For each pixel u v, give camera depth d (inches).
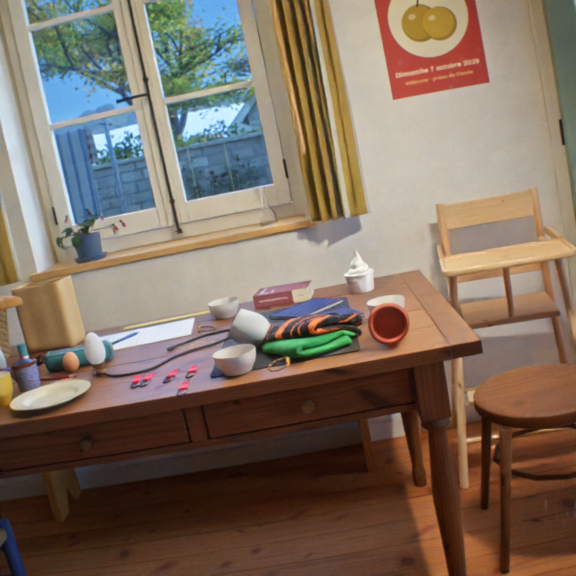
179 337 84.27
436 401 63.75
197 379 66.19
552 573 72.37
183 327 88.60
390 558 82.15
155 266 111.96
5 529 69.19
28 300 90.16
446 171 108.02
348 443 115.92
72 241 109.42
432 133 107.03
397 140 107.38
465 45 104.43
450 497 65.60
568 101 103.07
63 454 66.73
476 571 75.95
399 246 110.34
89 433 66.25
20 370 72.76
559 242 90.64
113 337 90.65
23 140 116.24
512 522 83.85
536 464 96.49
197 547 93.39
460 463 93.30
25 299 90.20
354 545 86.56
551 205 108.49
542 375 80.92
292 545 89.45
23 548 101.30
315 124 103.77
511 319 92.40
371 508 94.70
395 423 115.07
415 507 92.52
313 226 110.14
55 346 90.85
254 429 65.70
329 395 64.89
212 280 112.13
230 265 111.61
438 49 104.66
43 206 120.14
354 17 104.20
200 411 65.51
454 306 92.42
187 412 65.57
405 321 63.30
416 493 96.10
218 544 93.18
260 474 112.08
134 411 63.09
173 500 108.71
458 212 102.23
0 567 96.68
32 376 73.38
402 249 110.42
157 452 66.40
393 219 109.60
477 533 83.29
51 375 78.23
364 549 85.22
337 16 104.24
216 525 98.41
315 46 99.05
